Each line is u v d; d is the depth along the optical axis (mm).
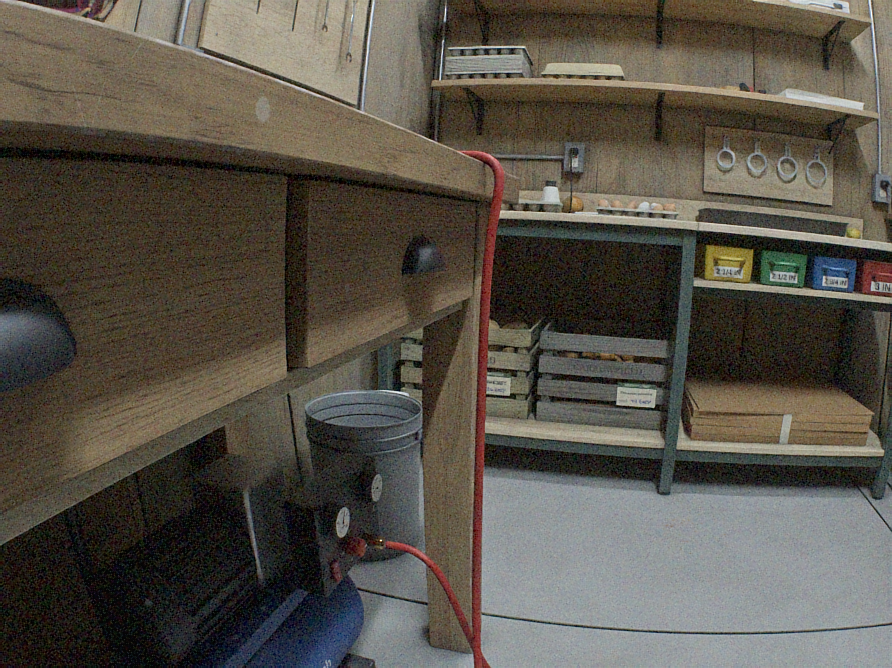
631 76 2245
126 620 476
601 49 2245
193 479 718
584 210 2345
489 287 760
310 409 1424
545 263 2423
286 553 803
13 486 157
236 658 584
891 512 1610
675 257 2276
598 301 2412
